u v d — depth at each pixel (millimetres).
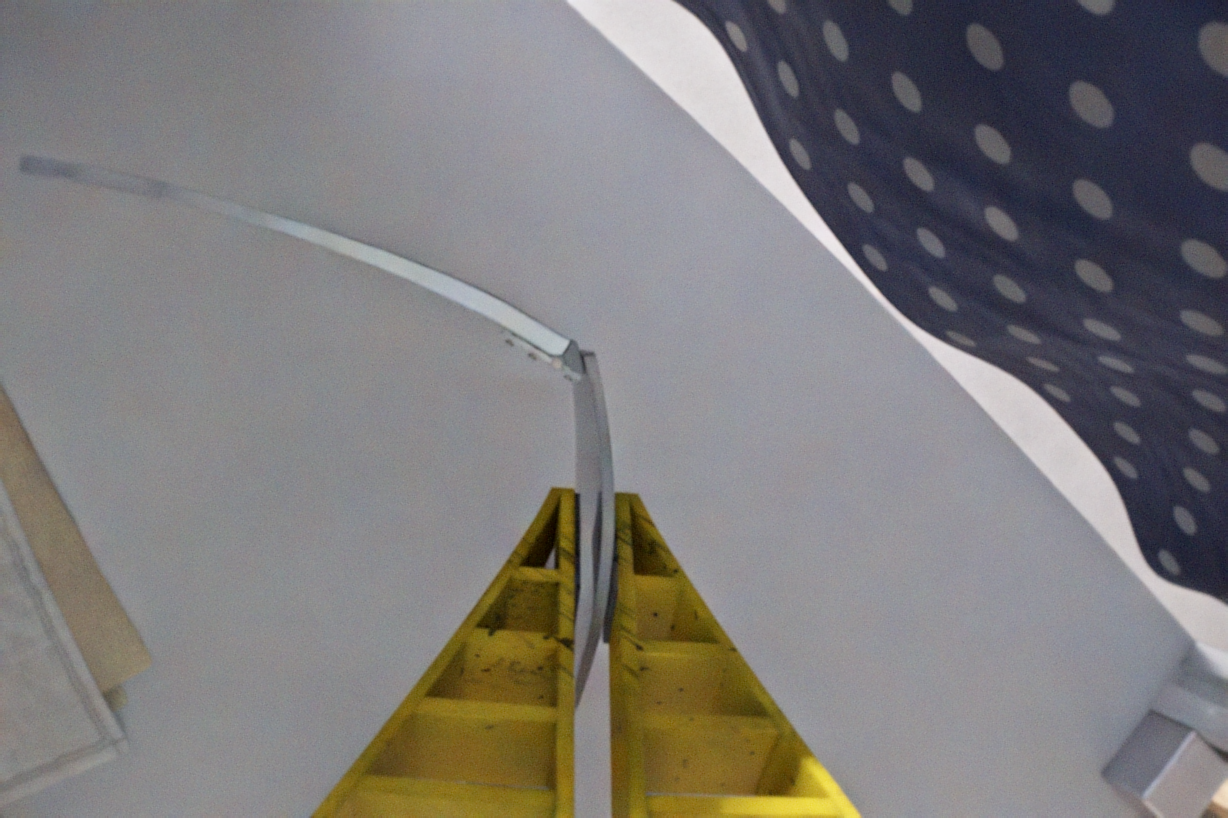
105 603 381
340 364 396
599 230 411
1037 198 285
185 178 385
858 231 402
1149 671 457
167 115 383
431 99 399
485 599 159
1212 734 410
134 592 385
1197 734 422
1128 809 458
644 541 178
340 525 397
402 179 398
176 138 384
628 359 414
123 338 382
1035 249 305
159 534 386
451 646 150
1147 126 225
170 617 387
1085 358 357
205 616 389
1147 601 455
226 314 388
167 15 381
